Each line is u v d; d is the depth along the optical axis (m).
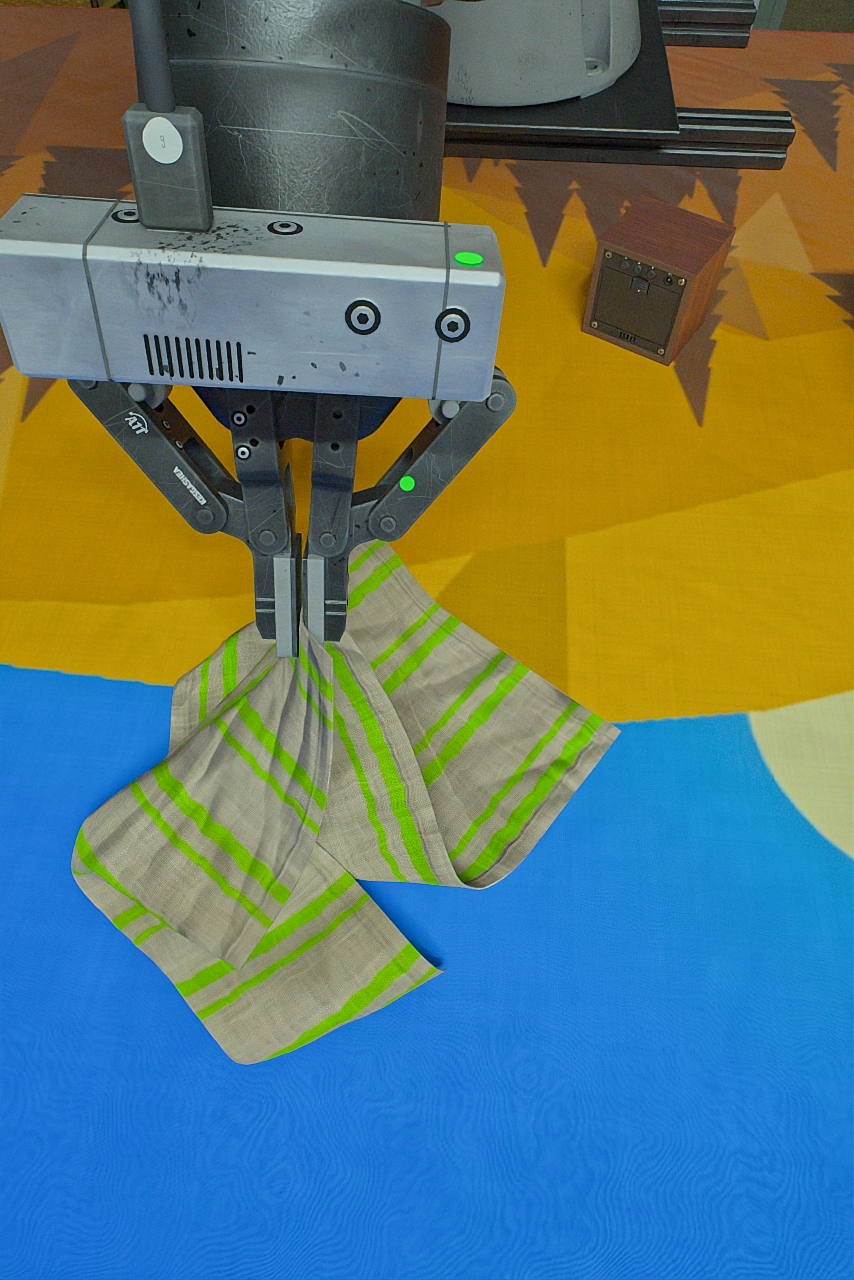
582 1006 0.305
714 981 0.310
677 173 0.620
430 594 0.407
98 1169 0.277
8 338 0.145
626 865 0.334
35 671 0.384
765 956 0.315
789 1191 0.274
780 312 0.529
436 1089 0.290
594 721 0.368
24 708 0.373
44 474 0.452
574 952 0.315
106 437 0.468
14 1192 0.274
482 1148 0.281
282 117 0.169
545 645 0.391
